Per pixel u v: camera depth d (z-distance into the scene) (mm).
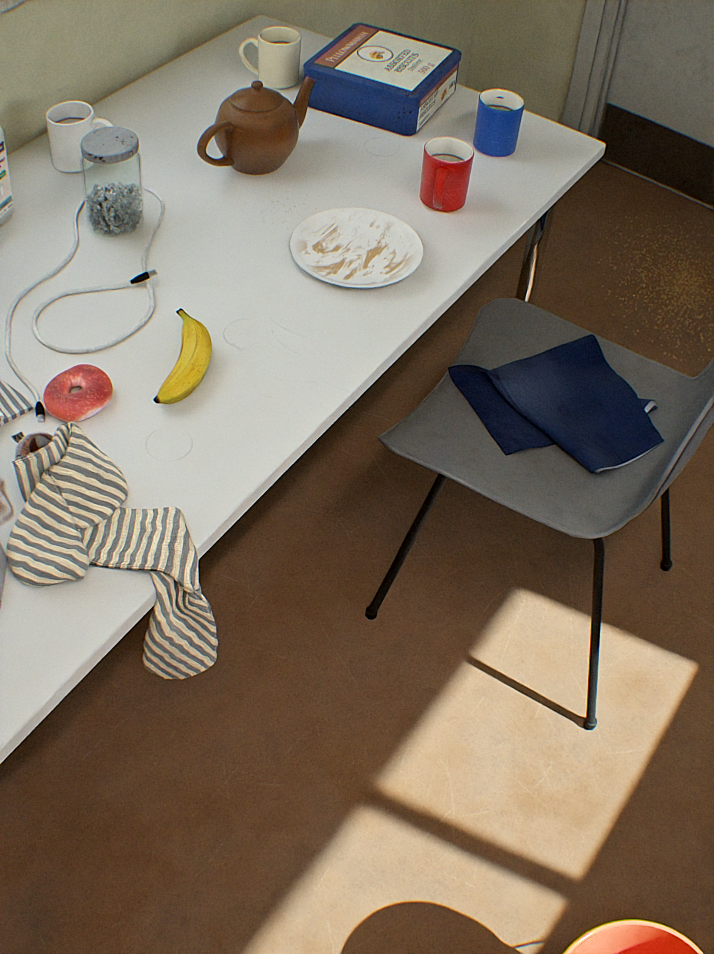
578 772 1901
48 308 1496
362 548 2201
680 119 2998
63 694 1121
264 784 1846
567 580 2185
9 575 1195
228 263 1587
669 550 2177
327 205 1703
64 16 1735
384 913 1707
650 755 1932
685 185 3125
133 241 1609
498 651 2062
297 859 1759
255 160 1699
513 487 1710
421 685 2001
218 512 1278
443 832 1810
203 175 1738
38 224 1625
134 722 1903
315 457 2353
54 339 1454
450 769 1891
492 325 1970
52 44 1747
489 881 1755
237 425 1372
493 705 1983
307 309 1530
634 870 1780
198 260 1587
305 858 1761
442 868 1766
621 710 1992
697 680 2046
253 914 1689
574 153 1874
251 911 1692
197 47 2094
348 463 2349
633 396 1859
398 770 1883
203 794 1823
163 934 1652
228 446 1348
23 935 1623
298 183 1739
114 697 1933
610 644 2089
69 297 1514
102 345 1443
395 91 1803
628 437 1820
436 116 1919
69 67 1814
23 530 1204
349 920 1694
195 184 1719
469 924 1702
